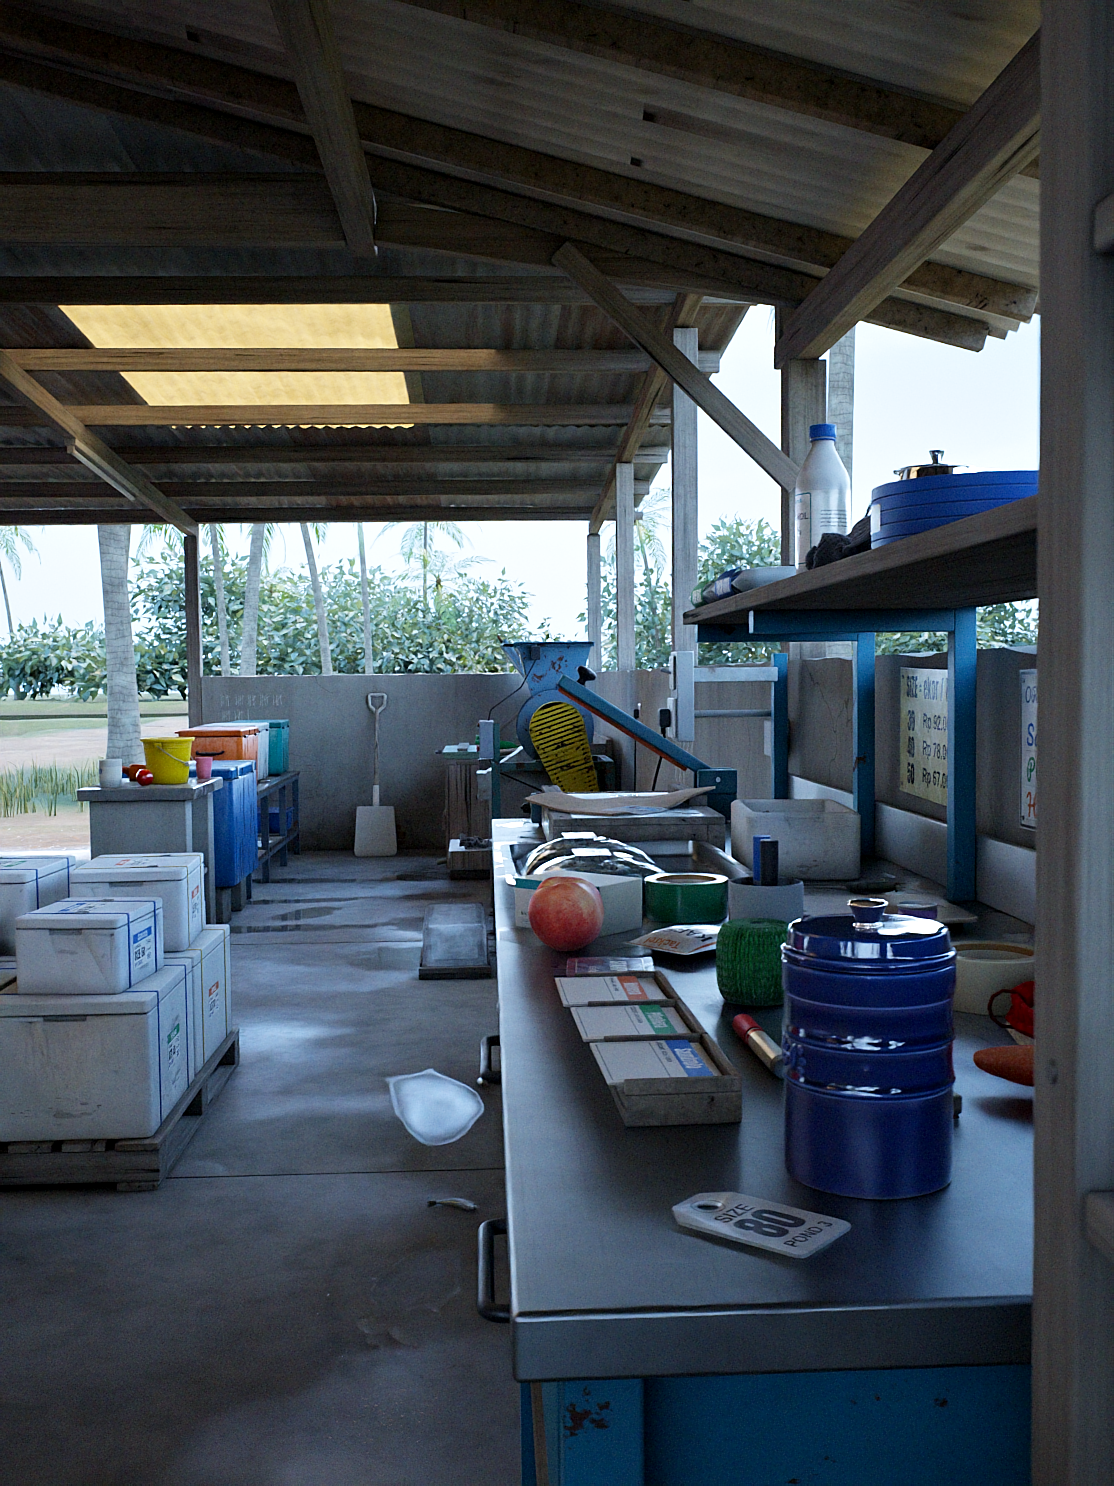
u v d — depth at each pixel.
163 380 6.663
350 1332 2.544
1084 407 0.545
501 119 2.839
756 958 1.289
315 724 9.695
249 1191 3.252
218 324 5.831
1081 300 0.544
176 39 2.869
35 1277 2.793
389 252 5.061
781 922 1.322
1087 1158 0.560
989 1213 0.799
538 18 2.261
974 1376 0.759
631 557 7.559
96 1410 2.280
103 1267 2.838
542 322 5.882
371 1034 4.679
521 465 8.552
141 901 3.573
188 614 9.611
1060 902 0.570
